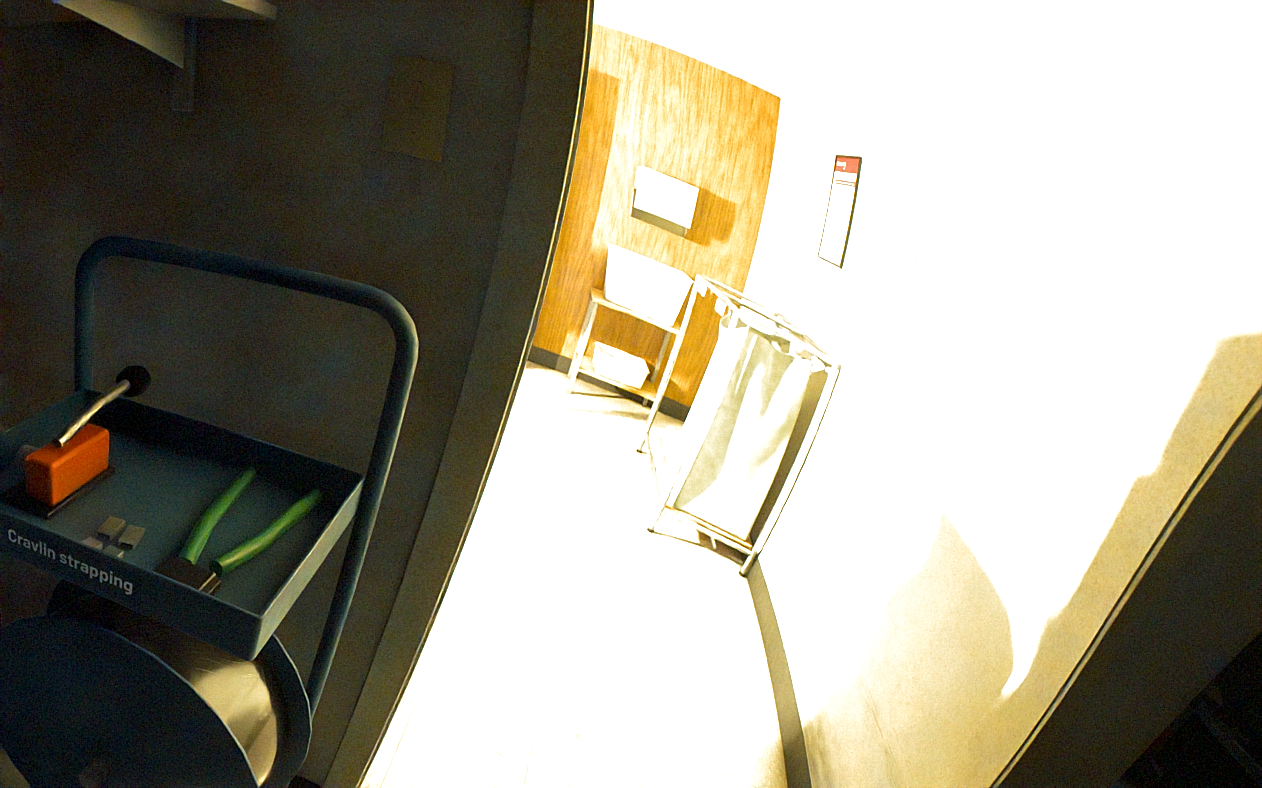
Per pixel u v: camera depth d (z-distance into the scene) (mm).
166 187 825
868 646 1067
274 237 787
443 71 553
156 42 642
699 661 1663
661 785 1344
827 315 1506
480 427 757
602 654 1689
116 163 841
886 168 883
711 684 1589
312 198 731
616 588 1922
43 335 1082
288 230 772
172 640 850
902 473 990
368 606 1009
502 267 640
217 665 851
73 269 980
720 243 2490
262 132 714
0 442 793
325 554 690
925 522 862
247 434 974
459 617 1803
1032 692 338
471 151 594
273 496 783
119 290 958
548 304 3343
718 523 2014
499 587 1909
